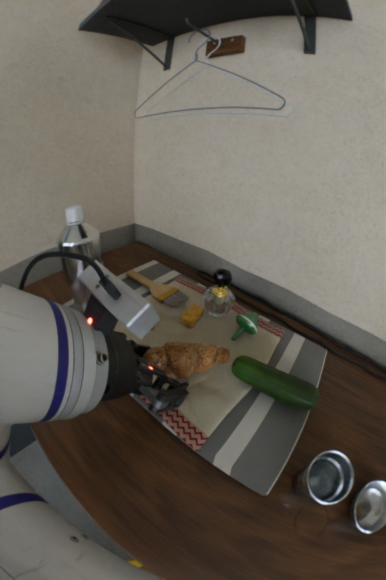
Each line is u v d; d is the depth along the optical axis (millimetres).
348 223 328
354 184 286
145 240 754
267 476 205
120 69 360
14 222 404
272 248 462
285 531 143
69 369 116
